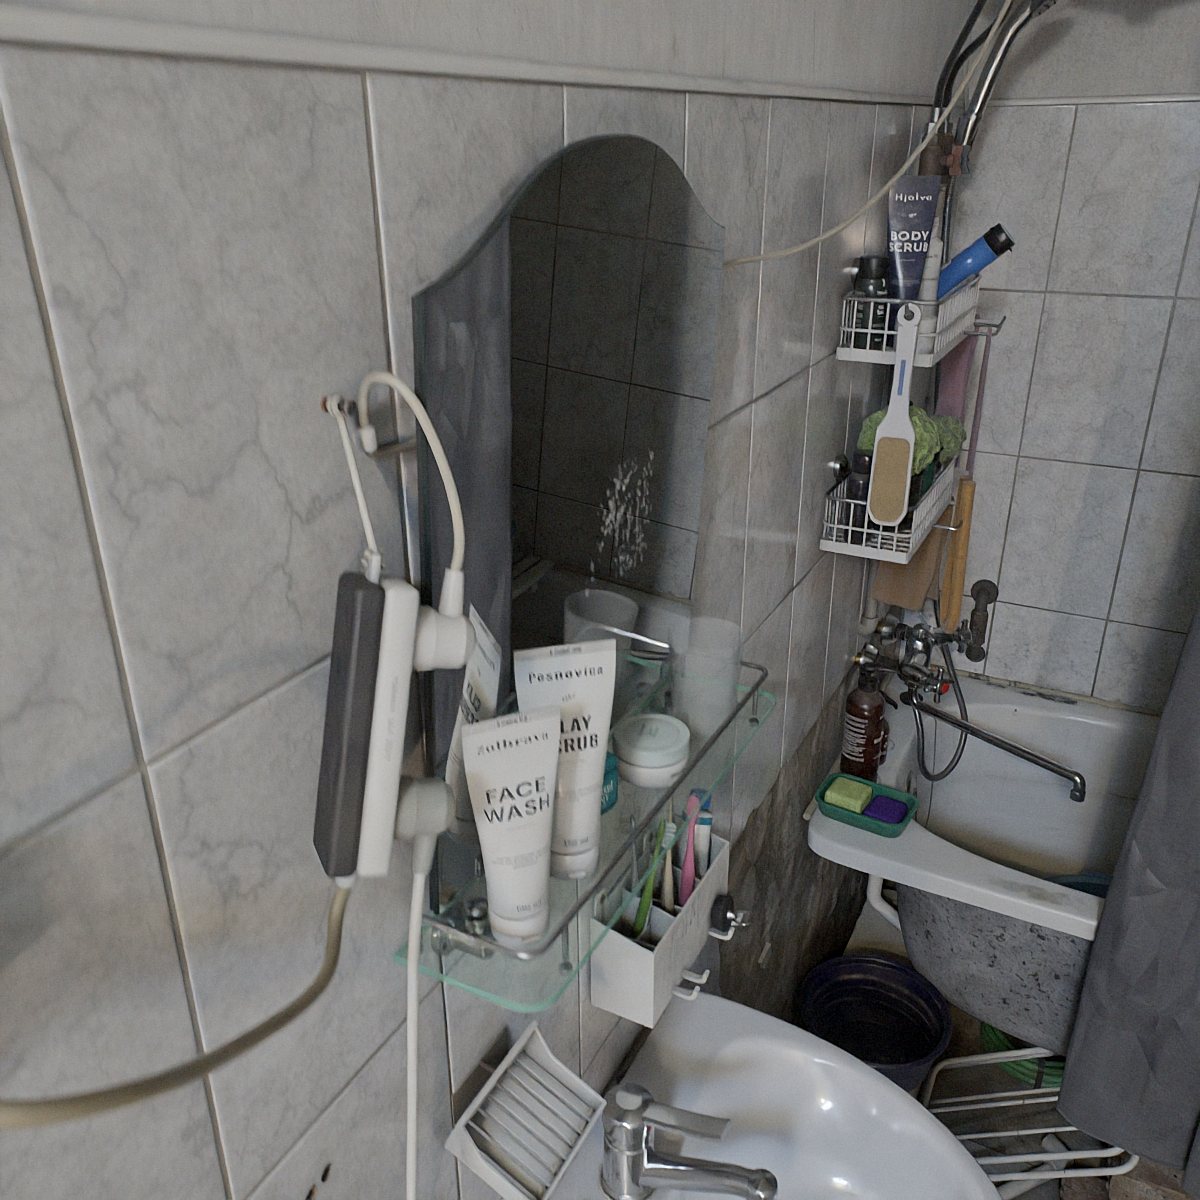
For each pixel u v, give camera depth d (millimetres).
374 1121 745
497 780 685
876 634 2069
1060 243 1886
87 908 490
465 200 644
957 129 1681
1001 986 1785
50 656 448
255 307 512
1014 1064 2174
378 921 703
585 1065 1087
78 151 420
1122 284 1865
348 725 568
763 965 1712
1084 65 1787
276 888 605
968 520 1579
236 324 504
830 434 1483
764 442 1233
